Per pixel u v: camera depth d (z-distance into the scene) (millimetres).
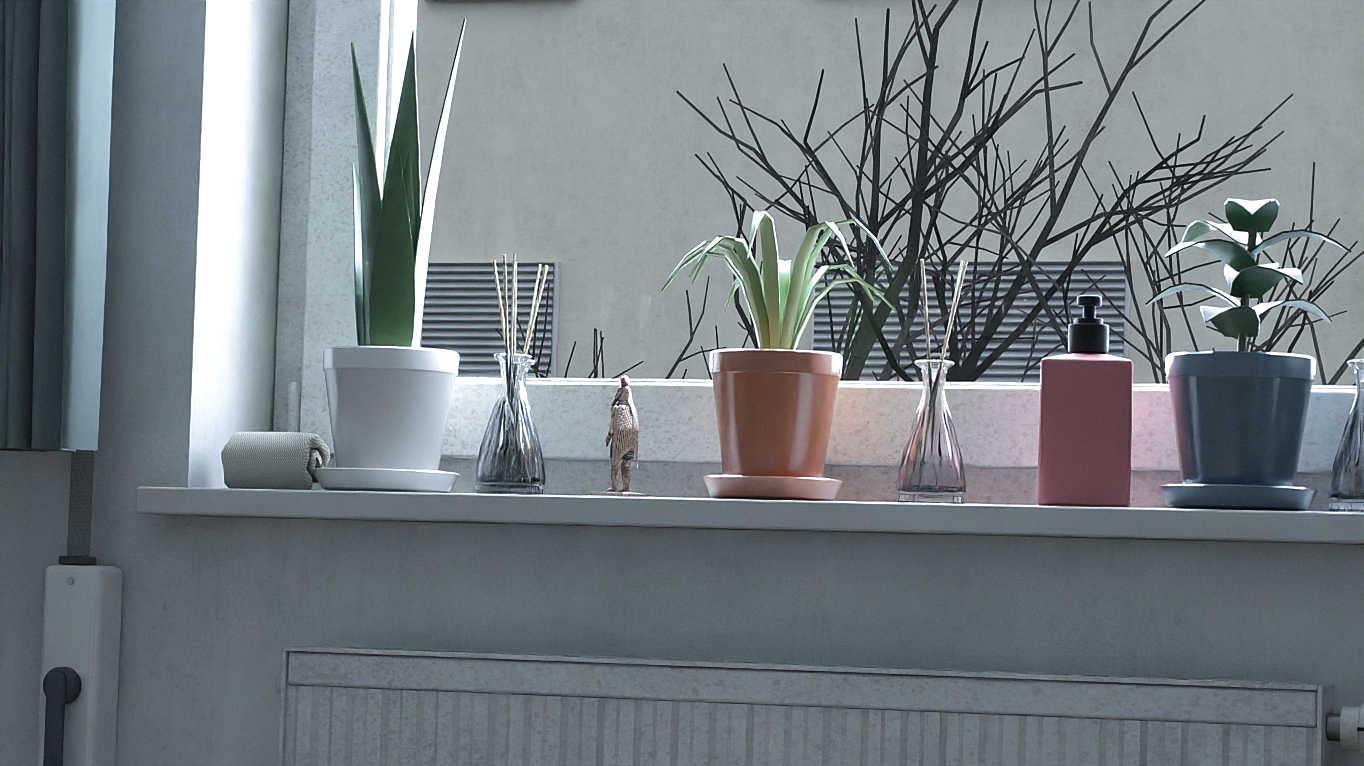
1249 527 2792
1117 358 2893
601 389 3184
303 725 2999
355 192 3185
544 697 2932
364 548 3092
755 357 2968
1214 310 2836
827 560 2952
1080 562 2880
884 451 3093
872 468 3118
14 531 3208
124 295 3187
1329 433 2965
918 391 3086
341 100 3289
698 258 2967
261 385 3296
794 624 2958
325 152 3291
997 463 3059
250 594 3126
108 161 3088
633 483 3192
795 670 2862
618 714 2907
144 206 3186
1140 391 3022
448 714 2955
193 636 3142
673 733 2891
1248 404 2831
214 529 3142
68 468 3194
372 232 3126
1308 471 2971
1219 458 2841
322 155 3292
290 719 3009
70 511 3148
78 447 3043
